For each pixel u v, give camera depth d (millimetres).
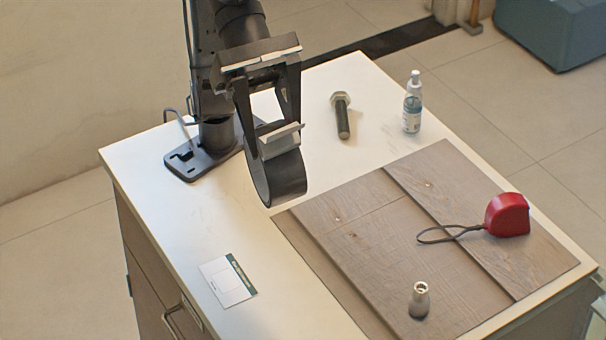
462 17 3483
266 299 1240
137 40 2678
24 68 2501
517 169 2864
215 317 1215
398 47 3389
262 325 1206
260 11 1019
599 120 3068
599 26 3211
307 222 1352
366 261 1293
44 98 2596
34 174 2722
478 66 3303
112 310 2408
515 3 3314
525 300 1240
